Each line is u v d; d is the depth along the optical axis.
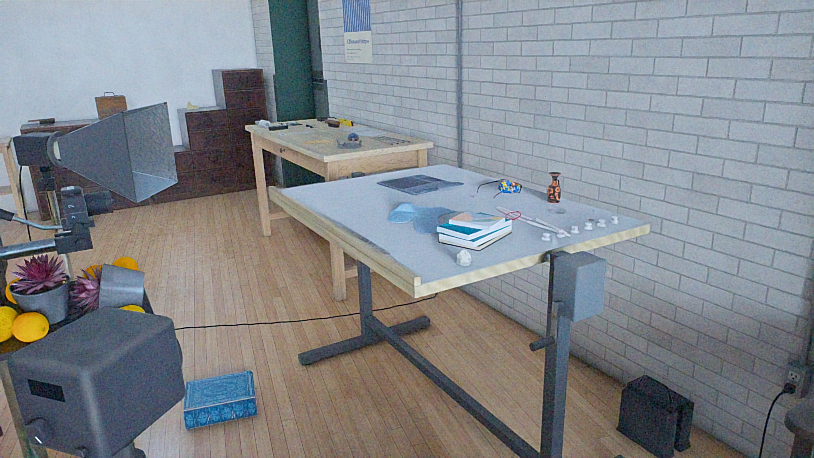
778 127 1.818
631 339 2.493
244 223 5.092
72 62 5.543
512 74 2.839
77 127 5.295
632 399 2.193
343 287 3.494
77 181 5.408
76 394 0.603
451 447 2.217
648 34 2.153
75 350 0.635
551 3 2.537
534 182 2.844
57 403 0.619
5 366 1.611
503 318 3.221
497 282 3.264
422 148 3.491
